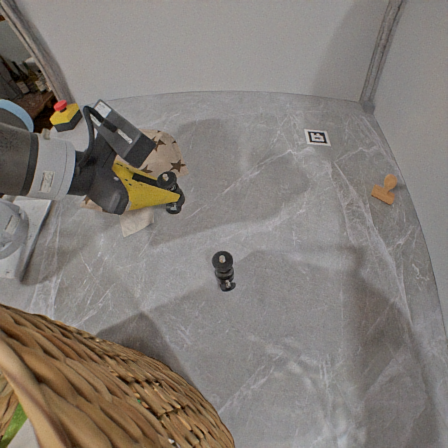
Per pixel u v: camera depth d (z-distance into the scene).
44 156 0.183
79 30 0.500
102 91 0.664
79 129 0.621
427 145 0.415
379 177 0.519
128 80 0.644
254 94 0.681
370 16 0.464
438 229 0.393
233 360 0.336
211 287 0.392
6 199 0.410
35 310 0.354
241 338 0.353
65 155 0.203
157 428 0.130
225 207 0.470
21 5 0.459
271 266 0.411
